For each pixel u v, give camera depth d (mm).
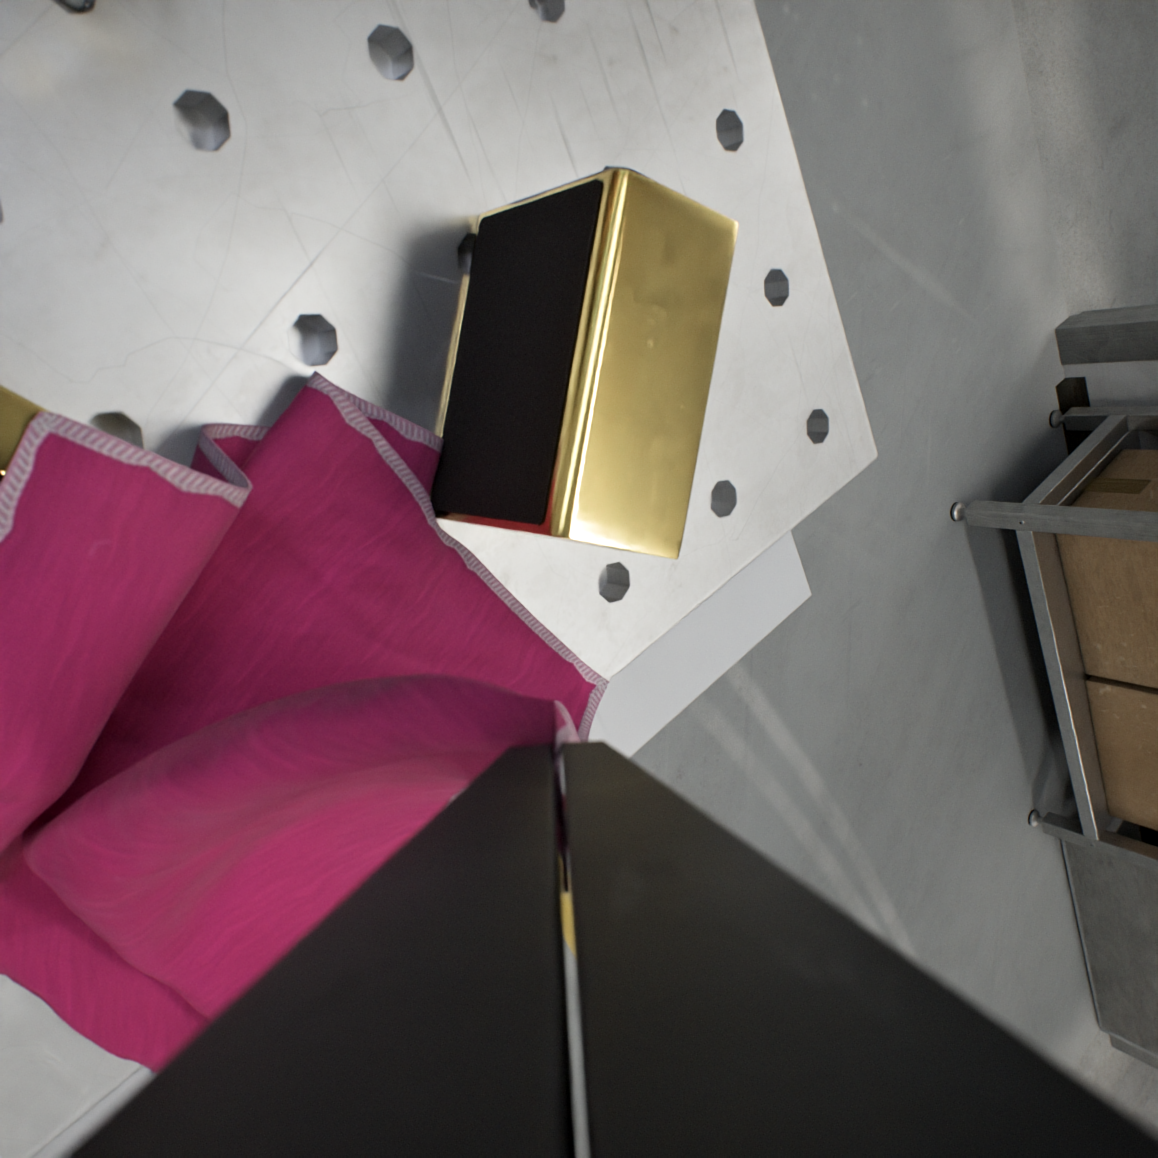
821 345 336
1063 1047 2298
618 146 276
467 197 250
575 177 268
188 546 177
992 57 1670
